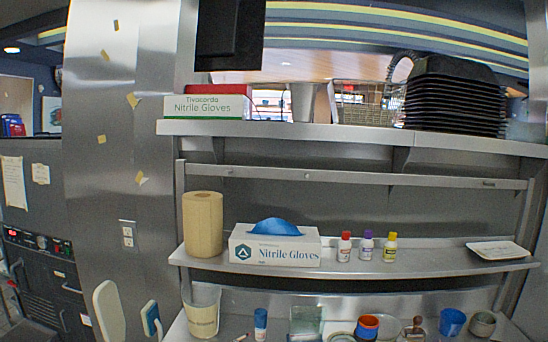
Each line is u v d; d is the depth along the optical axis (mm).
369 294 795
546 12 659
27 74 2688
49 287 1161
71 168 852
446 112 649
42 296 1181
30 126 2862
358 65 5034
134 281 895
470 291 759
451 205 805
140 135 812
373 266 647
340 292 878
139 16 756
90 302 937
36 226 1104
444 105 656
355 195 826
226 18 978
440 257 675
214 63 1013
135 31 765
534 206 775
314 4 1902
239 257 650
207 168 747
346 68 5375
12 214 1115
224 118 690
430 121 656
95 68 792
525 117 6223
